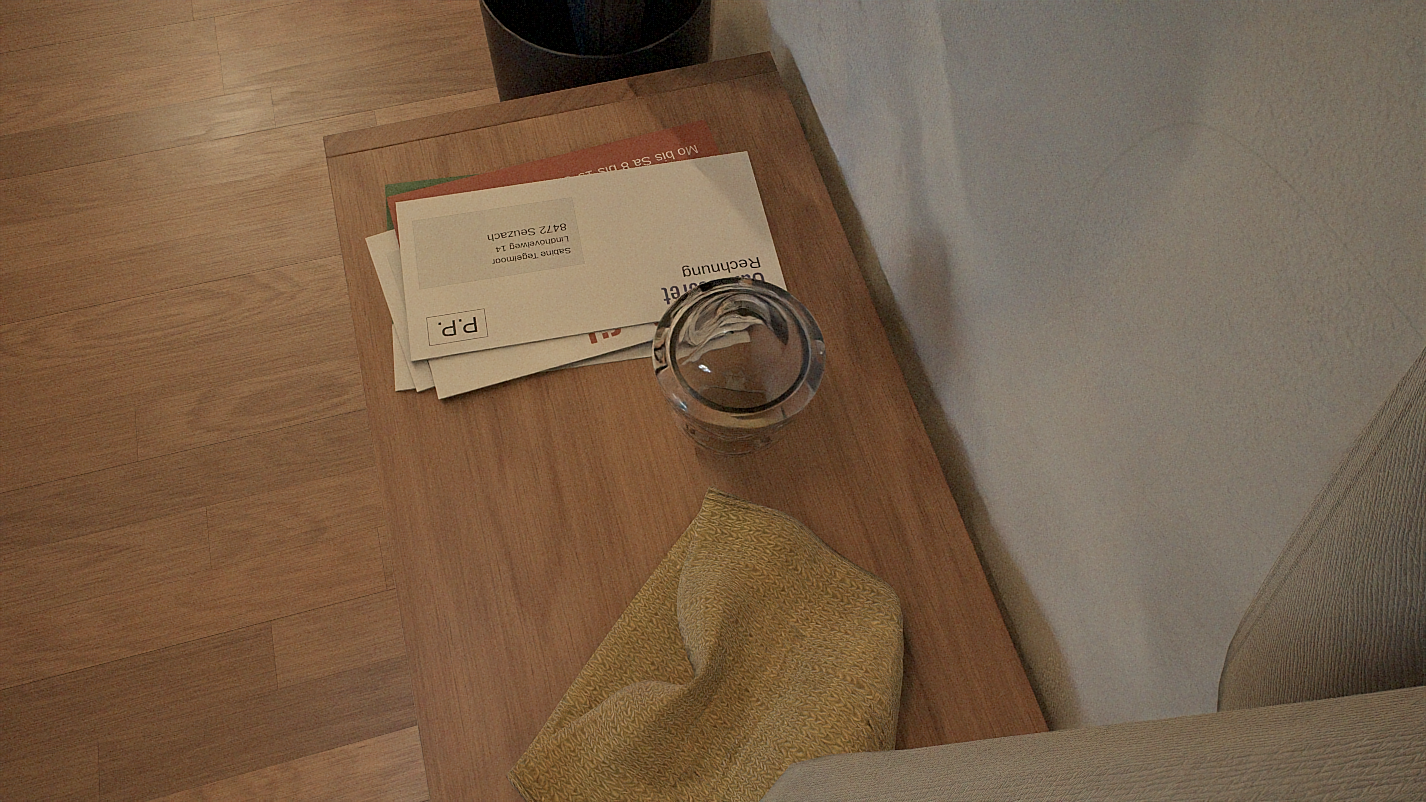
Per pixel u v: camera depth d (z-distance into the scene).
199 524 1.038
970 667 0.544
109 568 1.016
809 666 0.518
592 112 0.697
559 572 0.558
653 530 0.570
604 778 0.501
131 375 1.107
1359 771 0.093
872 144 0.621
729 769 0.505
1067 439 0.472
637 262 0.638
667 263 0.638
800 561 0.547
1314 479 0.323
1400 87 0.260
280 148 1.245
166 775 0.935
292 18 1.336
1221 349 0.352
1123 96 0.371
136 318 1.137
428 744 0.517
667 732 0.503
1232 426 0.356
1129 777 0.126
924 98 0.535
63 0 1.335
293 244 1.186
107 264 1.166
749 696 0.522
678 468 0.587
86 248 1.174
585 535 0.568
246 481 1.060
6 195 1.201
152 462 1.065
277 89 1.284
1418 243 0.266
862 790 0.205
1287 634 0.174
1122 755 0.135
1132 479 0.426
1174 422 0.388
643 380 0.610
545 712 0.526
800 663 0.523
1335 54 0.277
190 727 0.954
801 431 0.600
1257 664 0.194
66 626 0.990
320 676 0.978
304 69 1.299
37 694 0.962
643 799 0.500
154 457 1.068
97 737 0.947
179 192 1.212
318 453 1.076
